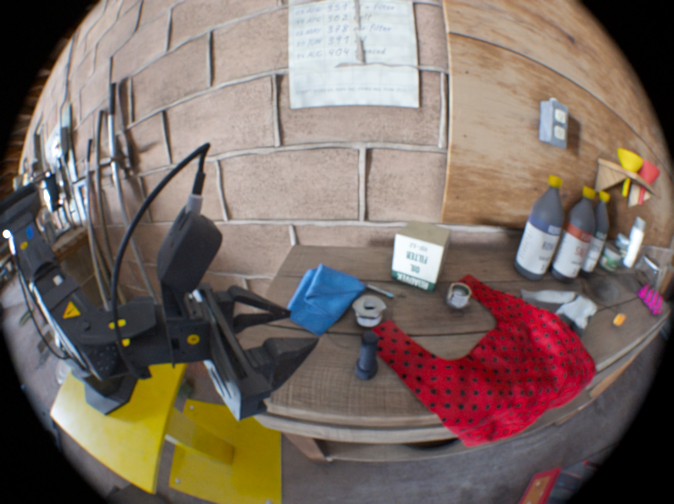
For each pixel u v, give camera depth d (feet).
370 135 1.599
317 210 1.960
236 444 2.187
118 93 1.427
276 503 1.429
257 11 1.089
